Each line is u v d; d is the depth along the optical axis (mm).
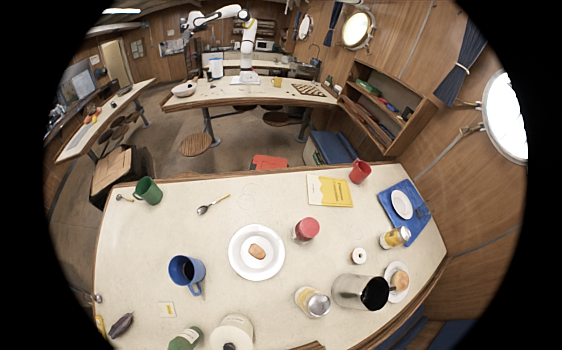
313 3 1251
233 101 955
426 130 585
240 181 517
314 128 2087
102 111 705
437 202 544
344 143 1358
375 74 856
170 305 208
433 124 529
